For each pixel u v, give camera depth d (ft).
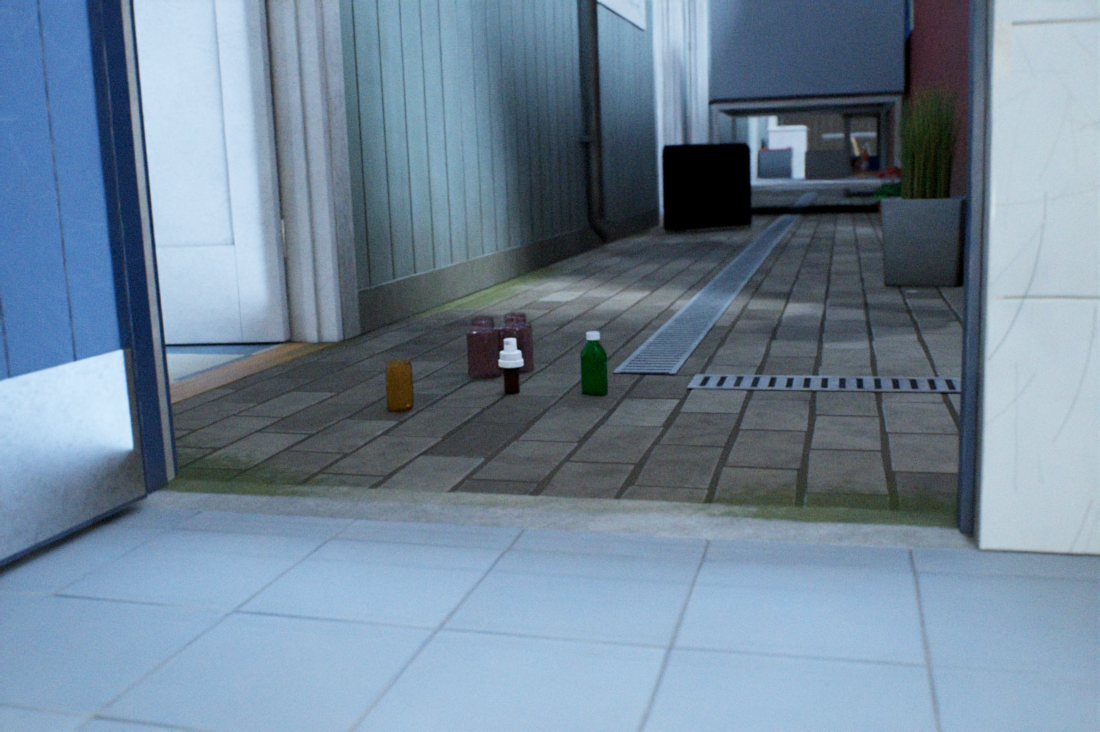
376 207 9.203
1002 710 2.500
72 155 3.894
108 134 4.075
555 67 14.825
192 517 4.206
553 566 3.549
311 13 8.095
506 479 4.600
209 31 8.166
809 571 3.413
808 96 24.526
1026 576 3.293
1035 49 3.215
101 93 4.032
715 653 2.868
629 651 2.904
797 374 6.586
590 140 16.149
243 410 6.180
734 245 16.827
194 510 4.295
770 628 3.009
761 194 41.463
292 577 3.535
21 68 3.645
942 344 7.425
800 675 2.723
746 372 6.707
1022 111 3.256
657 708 2.589
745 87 24.802
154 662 2.935
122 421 4.178
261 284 8.427
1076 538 3.437
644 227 21.414
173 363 7.837
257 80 8.141
